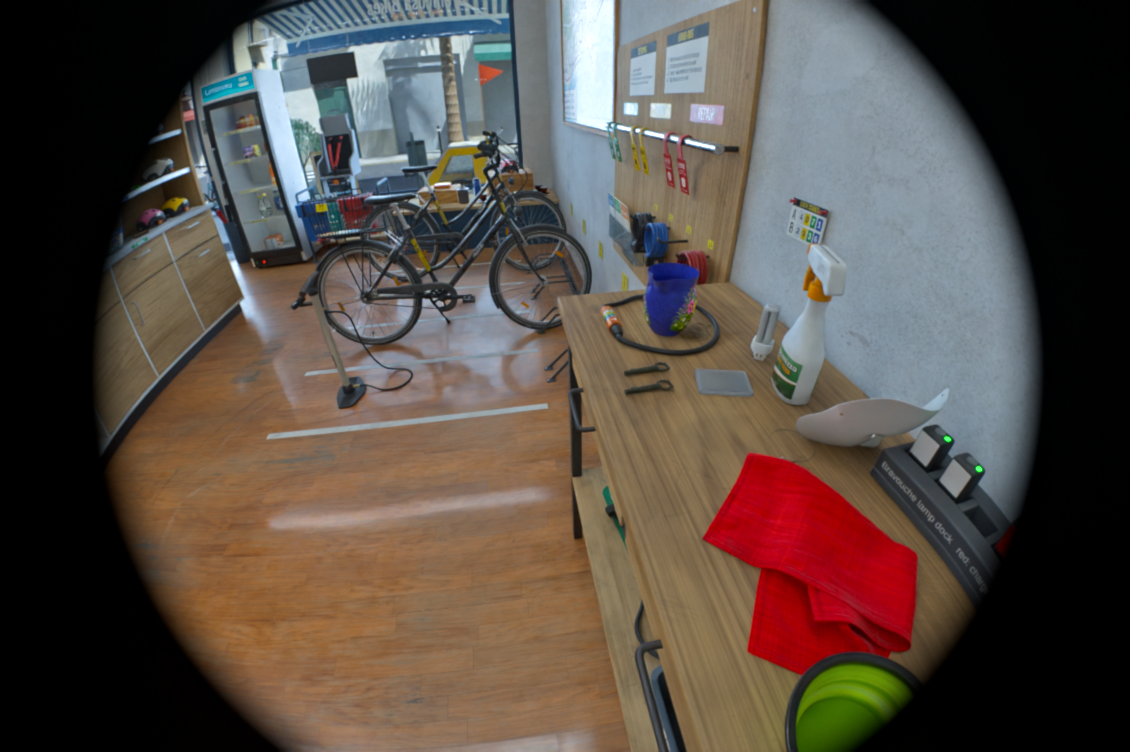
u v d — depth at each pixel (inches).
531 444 72.04
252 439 73.99
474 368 92.57
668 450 21.43
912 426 17.24
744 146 34.78
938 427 17.04
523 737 37.08
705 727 11.36
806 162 28.31
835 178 25.81
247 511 60.03
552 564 53.39
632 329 32.41
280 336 108.37
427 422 77.51
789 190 30.74
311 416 79.60
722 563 16.08
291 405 82.65
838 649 12.76
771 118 31.32
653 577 15.74
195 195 103.02
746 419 23.26
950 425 19.56
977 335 17.57
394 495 63.25
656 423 23.19
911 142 19.51
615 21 64.05
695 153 44.14
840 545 15.77
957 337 18.76
